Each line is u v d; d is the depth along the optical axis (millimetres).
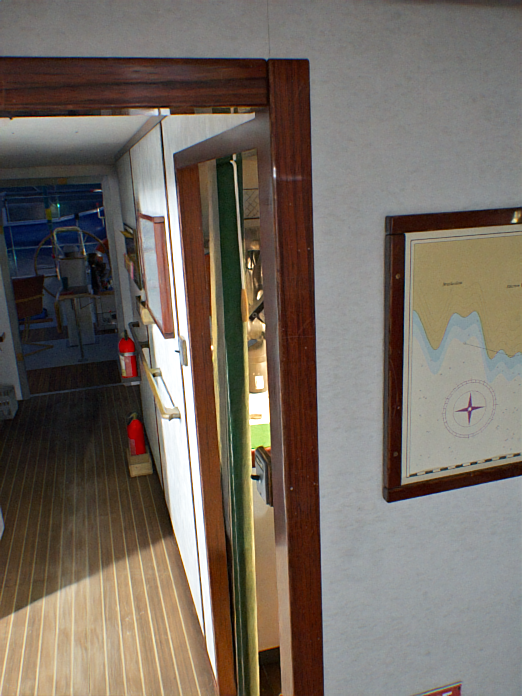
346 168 692
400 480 803
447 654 931
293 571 802
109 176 5199
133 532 3243
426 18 675
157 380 2986
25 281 6739
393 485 802
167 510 3305
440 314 764
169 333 2081
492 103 724
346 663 877
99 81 591
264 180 693
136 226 3027
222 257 1691
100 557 3035
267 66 635
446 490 830
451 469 831
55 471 4005
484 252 760
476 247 755
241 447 1832
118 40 593
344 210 703
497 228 757
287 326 713
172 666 2319
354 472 798
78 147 3212
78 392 5578
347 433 780
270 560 2193
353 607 855
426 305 755
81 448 4348
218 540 1914
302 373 734
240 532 1881
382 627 879
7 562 3032
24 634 2527
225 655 2032
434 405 796
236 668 2057
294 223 684
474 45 699
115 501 3578
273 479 817
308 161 671
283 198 673
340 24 650
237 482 1842
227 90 628
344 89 668
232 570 1964
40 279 6948
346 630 861
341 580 836
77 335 7257
